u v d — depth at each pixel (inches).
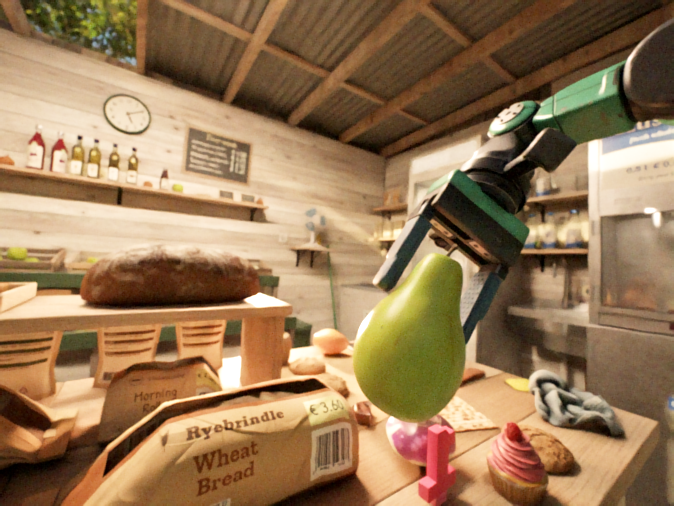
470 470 15.29
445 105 109.27
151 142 86.81
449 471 13.49
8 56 70.45
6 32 70.34
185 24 75.31
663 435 45.62
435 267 7.01
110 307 15.77
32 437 14.60
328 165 122.57
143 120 85.20
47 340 20.73
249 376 22.76
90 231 78.50
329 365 29.81
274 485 11.87
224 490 10.78
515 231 8.61
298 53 84.62
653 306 56.32
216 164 96.83
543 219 84.08
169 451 10.26
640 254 58.28
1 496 12.33
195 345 25.96
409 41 79.09
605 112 7.69
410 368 6.22
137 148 84.81
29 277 61.21
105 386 22.49
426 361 6.22
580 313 72.55
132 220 83.81
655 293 56.22
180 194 85.03
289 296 111.31
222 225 97.87
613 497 14.67
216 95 100.55
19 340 19.80
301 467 12.62
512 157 8.84
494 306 77.01
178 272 17.32
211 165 95.94
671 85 6.41
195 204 93.29
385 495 13.38
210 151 95.84
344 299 119.79
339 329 121.15
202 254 18.67
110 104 80.91
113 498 9.45
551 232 77.39
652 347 47.25
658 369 46.55
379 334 6.74
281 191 110.24
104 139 80.55
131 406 16.01
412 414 6.37
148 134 86.41
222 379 25.15
